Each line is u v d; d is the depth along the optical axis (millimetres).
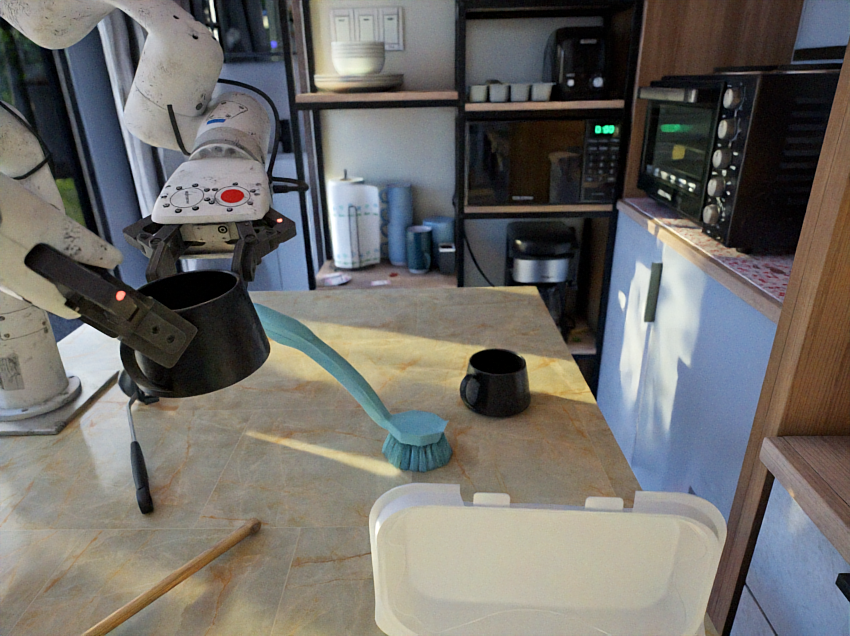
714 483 1036
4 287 280
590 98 1509
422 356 950
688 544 376
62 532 590
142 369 386
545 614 422
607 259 1642
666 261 1249
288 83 1475
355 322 1090
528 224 1786
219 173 530
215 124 578
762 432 552
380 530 375
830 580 456
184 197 501
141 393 840
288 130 2874
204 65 566
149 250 475
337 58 1541
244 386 868
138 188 2260
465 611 425
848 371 499
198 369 380
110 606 505
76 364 950
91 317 314
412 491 369
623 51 1544
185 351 375
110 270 2560
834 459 492
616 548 394
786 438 522
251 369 405
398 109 1780
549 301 1674
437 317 1104
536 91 1476
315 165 1854
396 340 1010
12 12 568
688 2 1358
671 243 1187
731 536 613
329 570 537
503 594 423
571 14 1638
